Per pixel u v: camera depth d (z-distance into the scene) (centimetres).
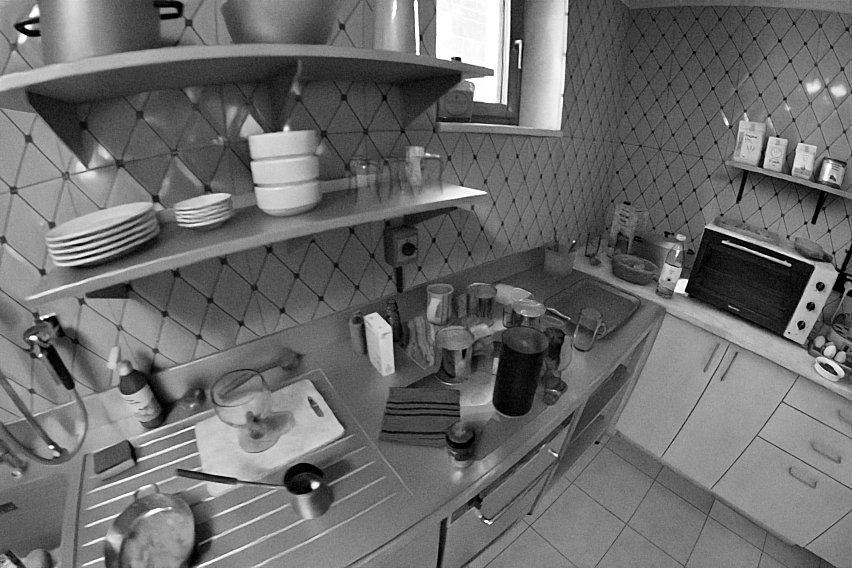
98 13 25.8
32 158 38.3
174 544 41.2
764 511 92.4
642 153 160.4
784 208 108.5
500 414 74.2
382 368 85.3
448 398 78.7
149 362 66.9
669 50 128.1
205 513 48.6
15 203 38.4
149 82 41.0
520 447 66.1
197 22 48.4
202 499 50.7
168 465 56.2
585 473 144.2
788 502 83.6
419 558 60.3
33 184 39.9
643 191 166.8
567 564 104.9
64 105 35.4
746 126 104.8
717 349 107.1
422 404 76.8
